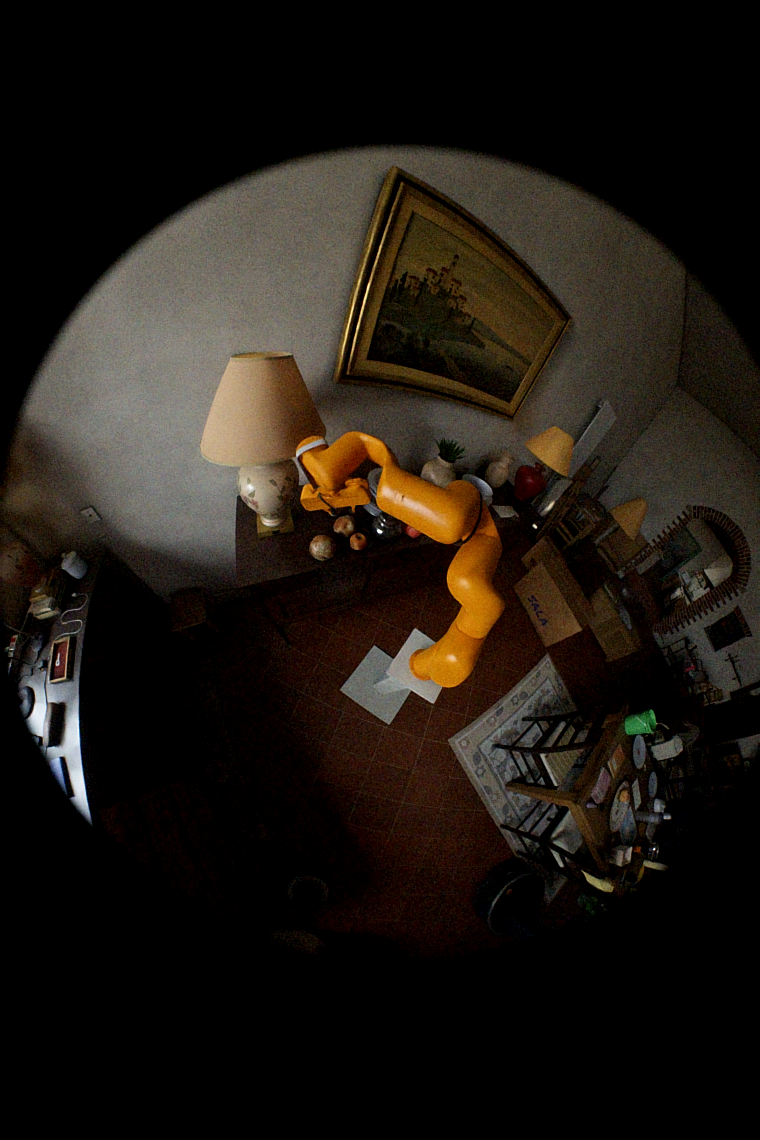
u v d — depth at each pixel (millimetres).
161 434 472
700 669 1788
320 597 1029
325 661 1431
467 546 411
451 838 791
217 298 263
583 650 2119
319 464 394
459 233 271
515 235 278
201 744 783
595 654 2133
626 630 1832
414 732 1282
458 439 1239
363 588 1145
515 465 1729
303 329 482
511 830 763
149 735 452
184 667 1020
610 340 783
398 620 1787
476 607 365
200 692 980
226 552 1098
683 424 1715
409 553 1052
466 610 418
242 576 666
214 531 948
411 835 787
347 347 571
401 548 947
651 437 2384
